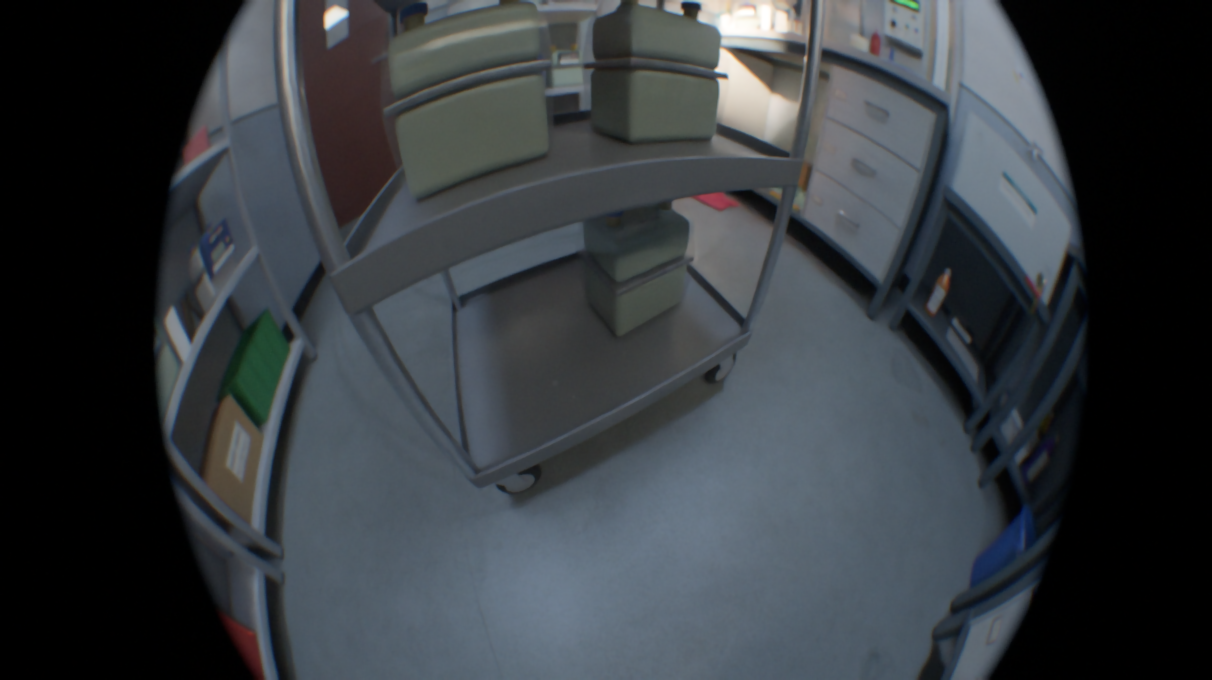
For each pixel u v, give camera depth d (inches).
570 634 13.54
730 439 23.53
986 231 11.24
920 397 23.98
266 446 11.67
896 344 30.88
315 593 8.14
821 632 11.29
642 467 22.12
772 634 12.40
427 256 7.07
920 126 16.30
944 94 9.86
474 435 17.07
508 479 17.55
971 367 19.07
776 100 57.23
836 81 26.10
